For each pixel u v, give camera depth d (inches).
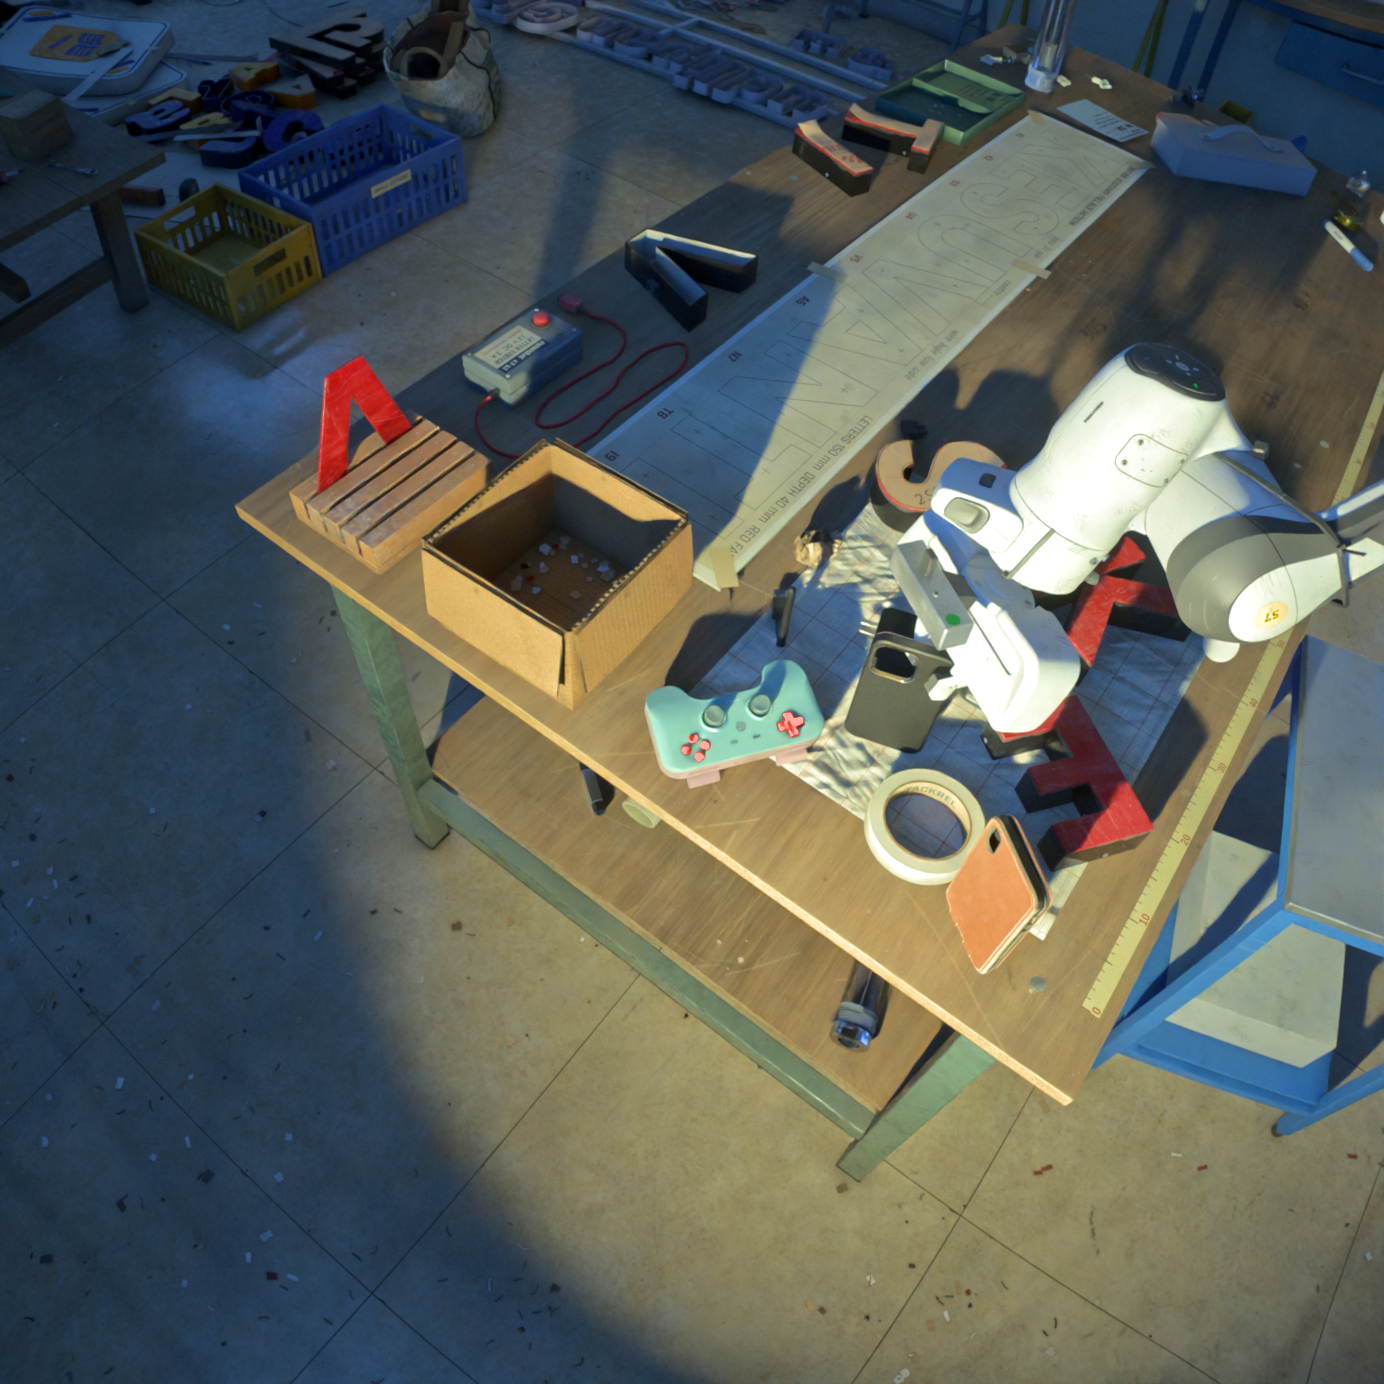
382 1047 61.79
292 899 66.48
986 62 74.68
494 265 106.10
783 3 152.92
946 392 51.30
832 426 48.86
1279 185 68.32
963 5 144.55
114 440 88.23
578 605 41.63
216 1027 61.42
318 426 90.82
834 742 39.09
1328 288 61.64
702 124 126.46
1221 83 129.40
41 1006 60.53
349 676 76.41
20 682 73.61
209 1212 55.26
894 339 53.01
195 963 63.50
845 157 60.51
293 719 73.97
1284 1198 60.21
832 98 133.76
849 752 38.90
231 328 97.69
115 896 65.34
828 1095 54.79
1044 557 29.19
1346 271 63.45
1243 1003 57.31
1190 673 42.45
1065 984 34.51
